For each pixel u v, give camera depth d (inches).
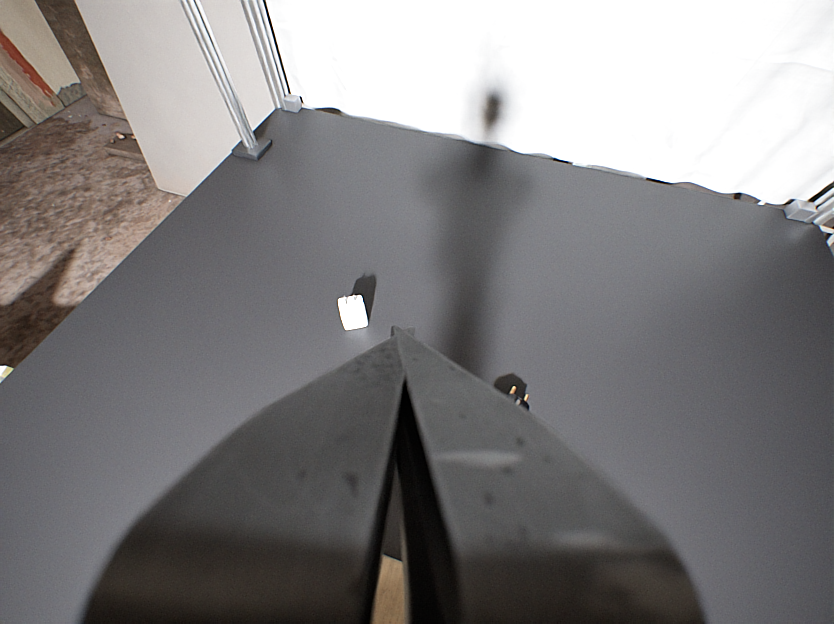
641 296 20.87
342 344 18.54
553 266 21.93
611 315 20.07
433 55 24.57
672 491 15.21
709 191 75.25
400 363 2.63
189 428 16.00
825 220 24.27
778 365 18.67
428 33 23.55
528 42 22.46
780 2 17.56
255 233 22.65
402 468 2.63
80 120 82.22
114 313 19.12
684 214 24.94
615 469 15.62
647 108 23.50
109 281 20.26
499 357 18.42
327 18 24.91
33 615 12.40
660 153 25.43
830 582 13.64
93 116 83.27
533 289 20.90
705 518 14.69
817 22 17.84
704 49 20.06
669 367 18.41
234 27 45.68
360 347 18.48
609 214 24.69
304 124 29.57
